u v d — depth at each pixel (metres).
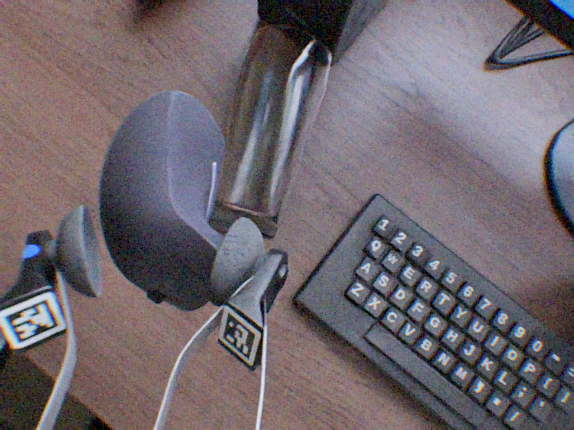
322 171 0.430
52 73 0.425
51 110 0.419
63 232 0.173
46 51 0.428
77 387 0.381
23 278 0.159
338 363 0.401
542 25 0.353
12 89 0.419
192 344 0.156
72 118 0.419
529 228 0.437
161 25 0.442
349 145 0.436
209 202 0.240
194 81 0.435
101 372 0.384
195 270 0.183
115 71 0.430
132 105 0.426
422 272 0.403
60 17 0.435
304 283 0.398
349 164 0.433
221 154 0.230
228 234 0.175
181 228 0.183
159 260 0.193
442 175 0.439
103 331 0.390
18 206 0.402
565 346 0.402
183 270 0.187
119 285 0.398
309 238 0.418
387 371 0.386
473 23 0.470
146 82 0.431
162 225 0.187
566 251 0.436
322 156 0.432
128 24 0.439
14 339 0.158
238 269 0.174
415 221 0.429
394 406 0.399
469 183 0.440
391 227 0.403
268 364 0.396
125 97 0.427
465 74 0.459
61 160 0.412
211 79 0.437
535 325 0.403
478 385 0.385
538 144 0.452
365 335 0.386
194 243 0.178
